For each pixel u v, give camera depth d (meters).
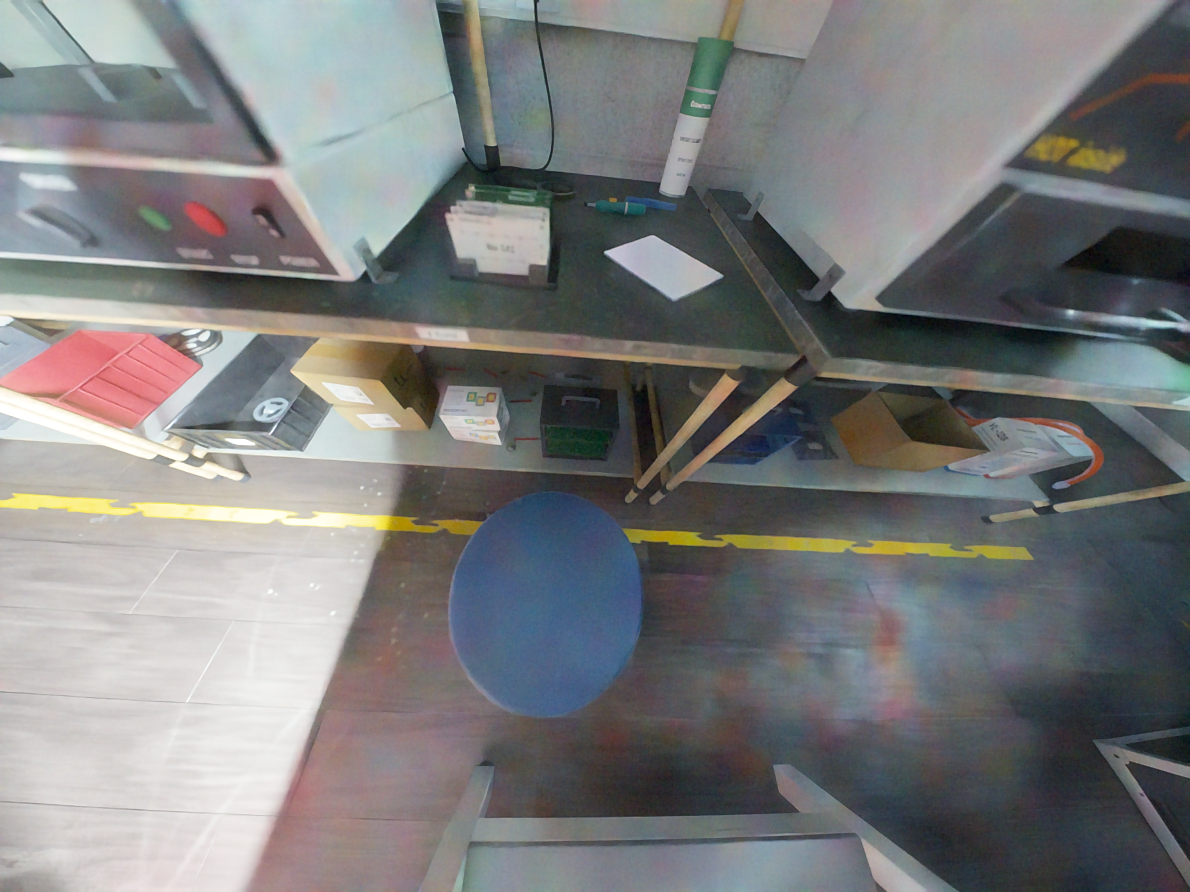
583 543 0.416
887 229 0.293
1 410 0.544
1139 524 1.066
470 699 0.667
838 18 0.359
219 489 0.900
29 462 0.904
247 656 0.680
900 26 0.285
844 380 1.133
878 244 0.302
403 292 0.317
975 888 0.548
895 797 0.617
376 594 0.772
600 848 0.414
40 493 0.853
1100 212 0.219
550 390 0.722
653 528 0.928
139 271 0.307
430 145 0.420
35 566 0.747
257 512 0.869
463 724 0.642
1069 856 0.576
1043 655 0.791
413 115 0.373
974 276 0.271
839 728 0.678
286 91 0.211
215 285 0.301
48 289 0.280
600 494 0.983
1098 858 0.575
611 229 0.458
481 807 0.485
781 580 0.864
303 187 0.231
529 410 0.930
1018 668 0.770
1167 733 0.688
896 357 0.315
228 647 0.687
